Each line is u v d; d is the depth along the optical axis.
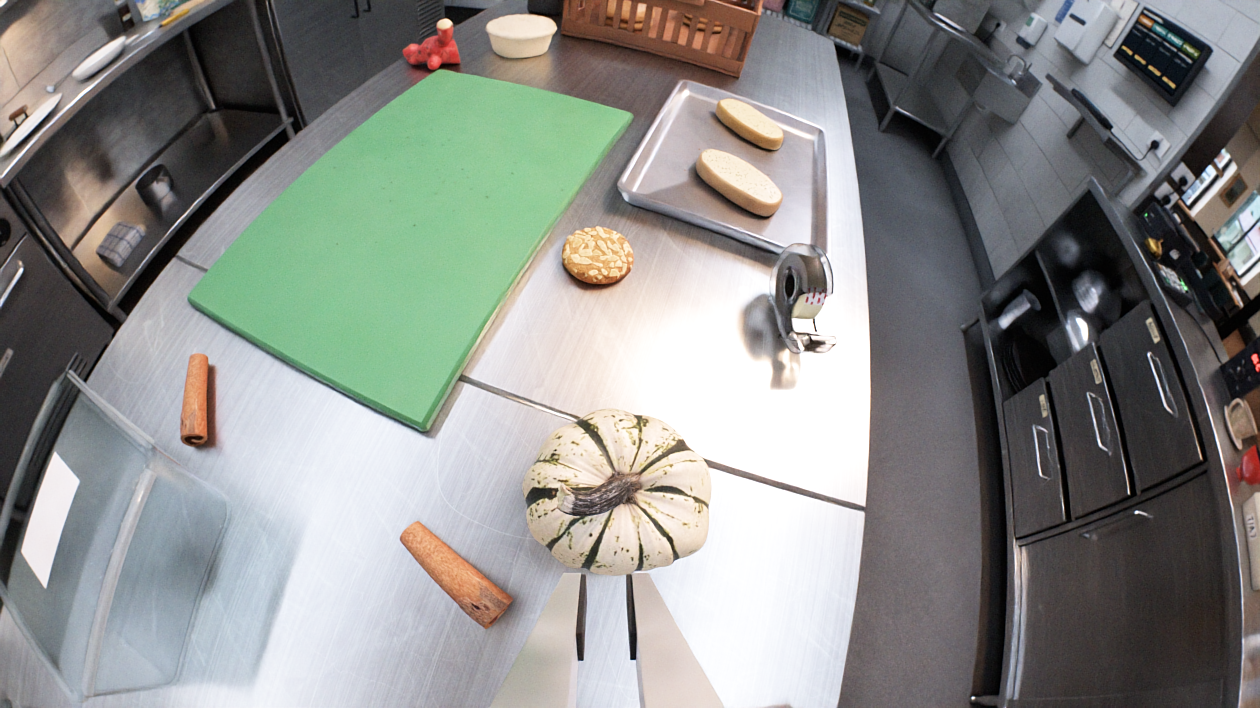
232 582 0.207
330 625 0.215
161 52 1.017
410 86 0.515
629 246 0.394
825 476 0.329
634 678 0.237
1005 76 1.845
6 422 0.449
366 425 0.286
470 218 0.382
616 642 0.247
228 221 0.352
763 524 0.302
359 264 0.337
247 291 0.303
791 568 0.288
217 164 1.277
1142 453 0.720
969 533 1.286
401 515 0.262
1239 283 2.855
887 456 1.389
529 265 0.383
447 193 0.394
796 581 0.284
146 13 0.710
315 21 1.294
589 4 0.607
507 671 0.227
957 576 1.199
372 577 0.237
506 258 0.365
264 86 1.387
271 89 1.316
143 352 0.263
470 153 0.430
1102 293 1.171
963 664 1.042
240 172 1.562
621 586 0.266
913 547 1.234
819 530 0.306
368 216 0.365
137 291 1.154
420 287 0.336
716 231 0.439
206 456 0.243
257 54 1.240
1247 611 0.274
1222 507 0.427
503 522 0.274
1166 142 0.836
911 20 3.073
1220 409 0.560
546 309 0.362
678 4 0.581
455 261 0.355
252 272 0.313
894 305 1.775
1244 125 1.610
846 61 3.482
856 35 3.125
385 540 0.251
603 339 0.357
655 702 0.091
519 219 0.390
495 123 0.465
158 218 1.095
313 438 0.272
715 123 0.560
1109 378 1.033
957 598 1.159
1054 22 1.449
